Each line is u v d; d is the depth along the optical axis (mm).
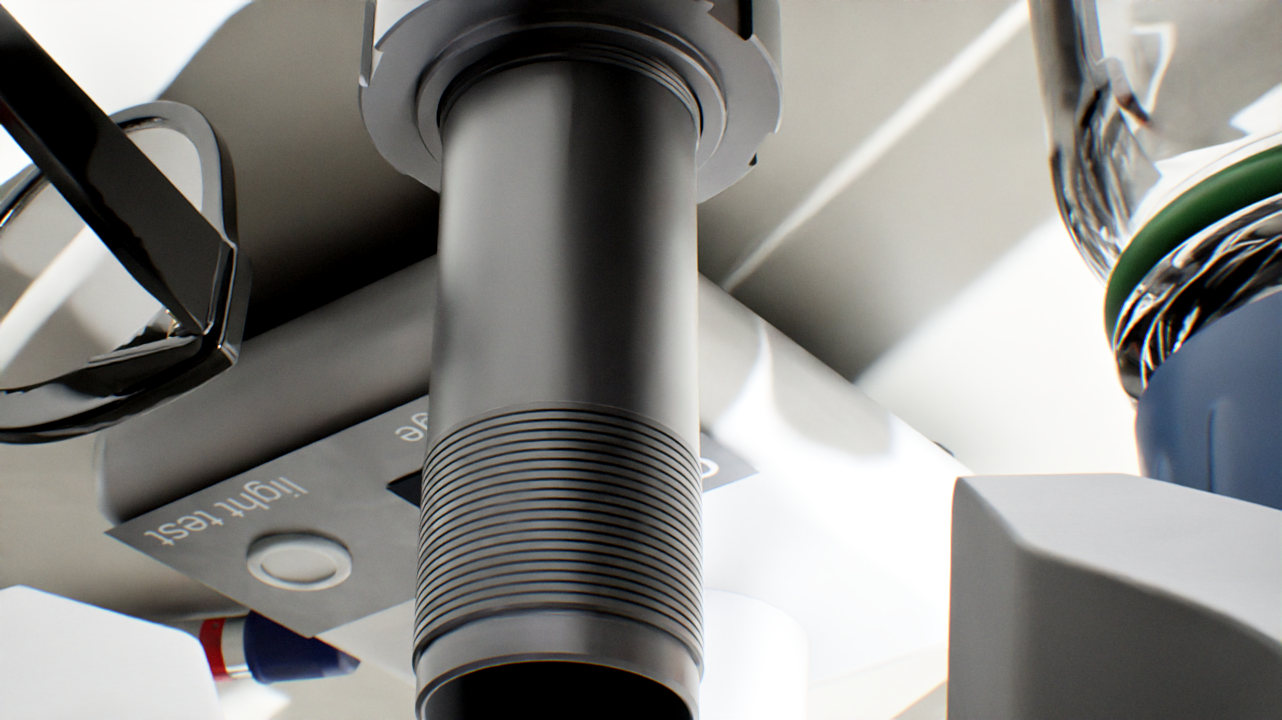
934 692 567
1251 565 146
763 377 420
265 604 467
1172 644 141
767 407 420
